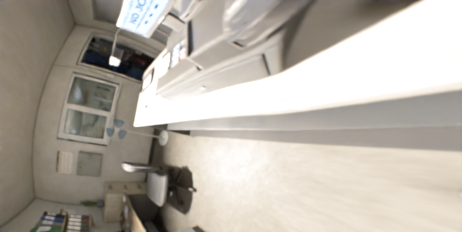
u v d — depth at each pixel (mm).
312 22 150
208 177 1160
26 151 1277
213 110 330
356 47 126
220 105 307
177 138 1804
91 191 1975
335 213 431
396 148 371
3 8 747
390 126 244
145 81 1019
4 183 873
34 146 1505
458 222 375
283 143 538
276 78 159
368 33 126
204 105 367
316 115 282
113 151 2126
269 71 162
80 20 1470
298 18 134
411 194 390
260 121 434
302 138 445
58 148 1706
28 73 948
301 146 482
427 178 385
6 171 872
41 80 1341
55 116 1656
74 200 1834
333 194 432
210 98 345
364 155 415
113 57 514
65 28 1324
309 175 459
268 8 67
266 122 400
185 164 1537
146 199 1789
